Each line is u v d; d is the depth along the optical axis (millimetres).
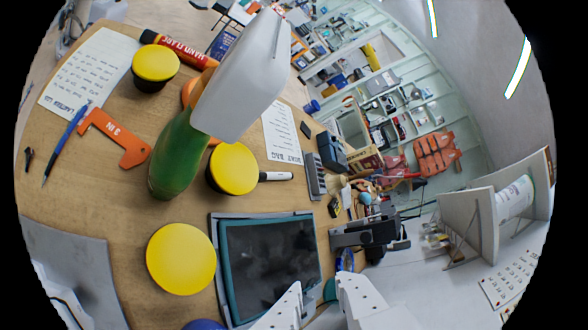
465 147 1238
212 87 51
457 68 1032
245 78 51
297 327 55
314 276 320
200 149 121
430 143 1356
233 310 171
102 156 124
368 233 363
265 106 61
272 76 55
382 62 4607
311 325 267
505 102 398
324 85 4718
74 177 83
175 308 128
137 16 793
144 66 151
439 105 1533
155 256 113
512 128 385
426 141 1393
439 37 1024
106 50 123
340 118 2637
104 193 117
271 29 62
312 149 544
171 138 107
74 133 88
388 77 2024
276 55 56
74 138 88
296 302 63
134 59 137
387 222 358
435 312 138
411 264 440
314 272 325
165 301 124
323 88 4469
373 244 408
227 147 231
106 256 87
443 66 1364
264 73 53
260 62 51
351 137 2438
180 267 128
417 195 1650
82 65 85
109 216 115
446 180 1399
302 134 527
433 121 1599
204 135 110
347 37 2624
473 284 121
